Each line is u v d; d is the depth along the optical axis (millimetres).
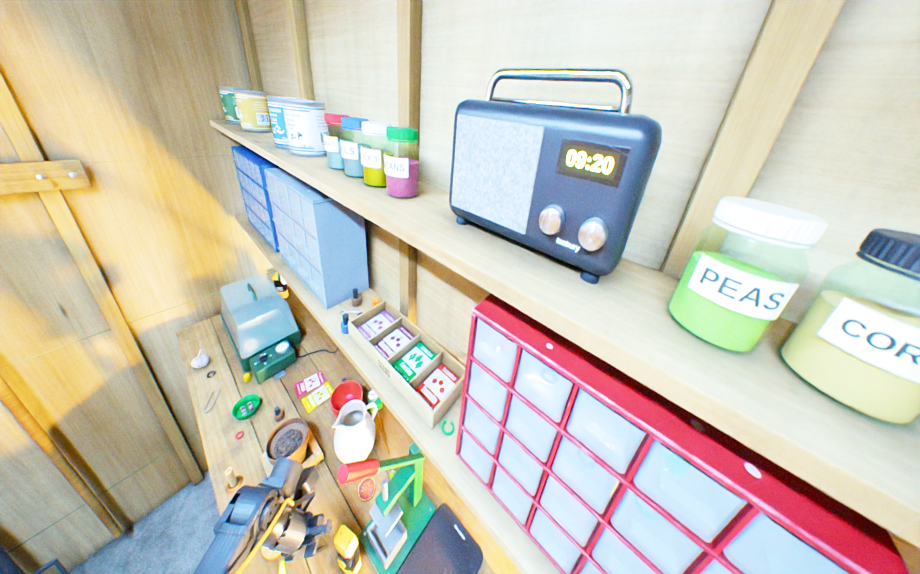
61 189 953
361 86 761
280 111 758
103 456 1242
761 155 275
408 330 756
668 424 265
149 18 998
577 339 252
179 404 1422
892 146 246
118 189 1054
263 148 774
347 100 826
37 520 1134
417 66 588
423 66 592
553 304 269
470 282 658
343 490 839
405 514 795
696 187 323
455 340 755
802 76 247
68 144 938
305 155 728
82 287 1053
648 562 298
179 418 1441
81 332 1083
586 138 265
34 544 1147
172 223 1203
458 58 528
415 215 441
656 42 334
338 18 756
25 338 982
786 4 244
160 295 1240
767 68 260
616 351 231
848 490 159
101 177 1014
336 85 847
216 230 1336
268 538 508
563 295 285
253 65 1238
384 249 893
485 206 365
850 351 187
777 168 294
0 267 902
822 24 234
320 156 751
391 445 961
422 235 377
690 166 341
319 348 1291
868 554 195
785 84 255
